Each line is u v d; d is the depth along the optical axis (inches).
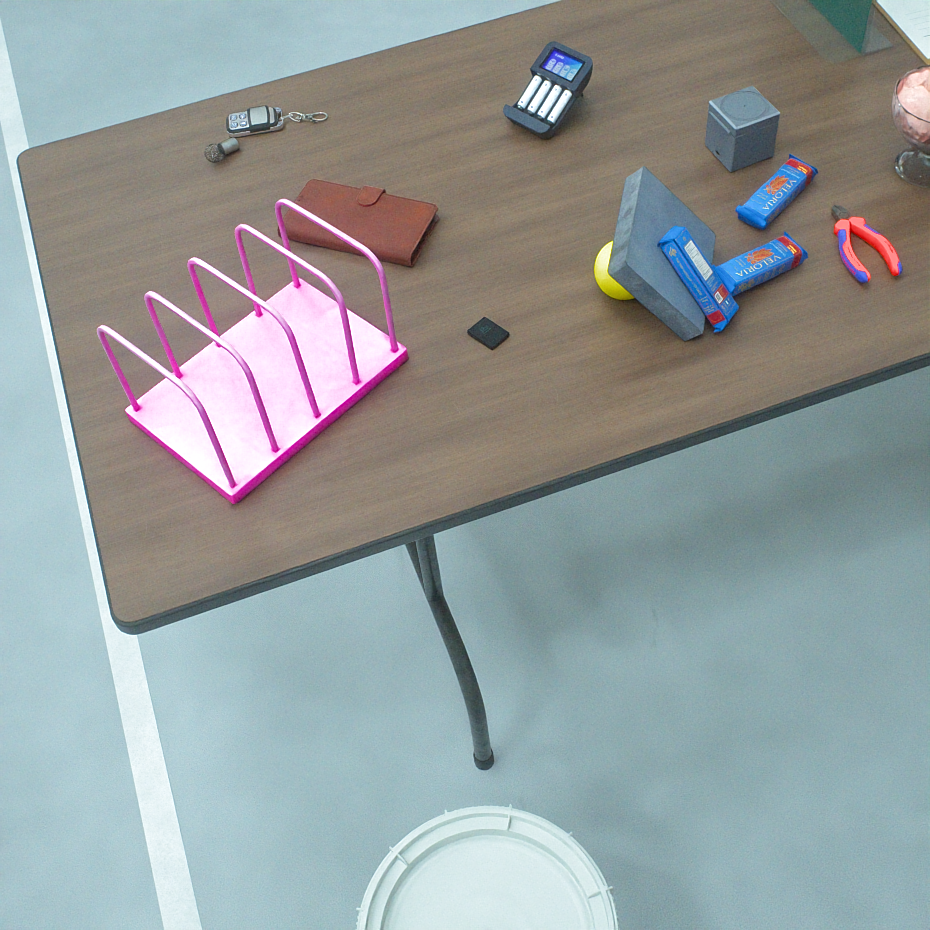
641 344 51.27
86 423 51.01
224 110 63.07
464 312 53.17
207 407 50.10
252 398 50.20
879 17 63.54
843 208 54.67
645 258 49.41
